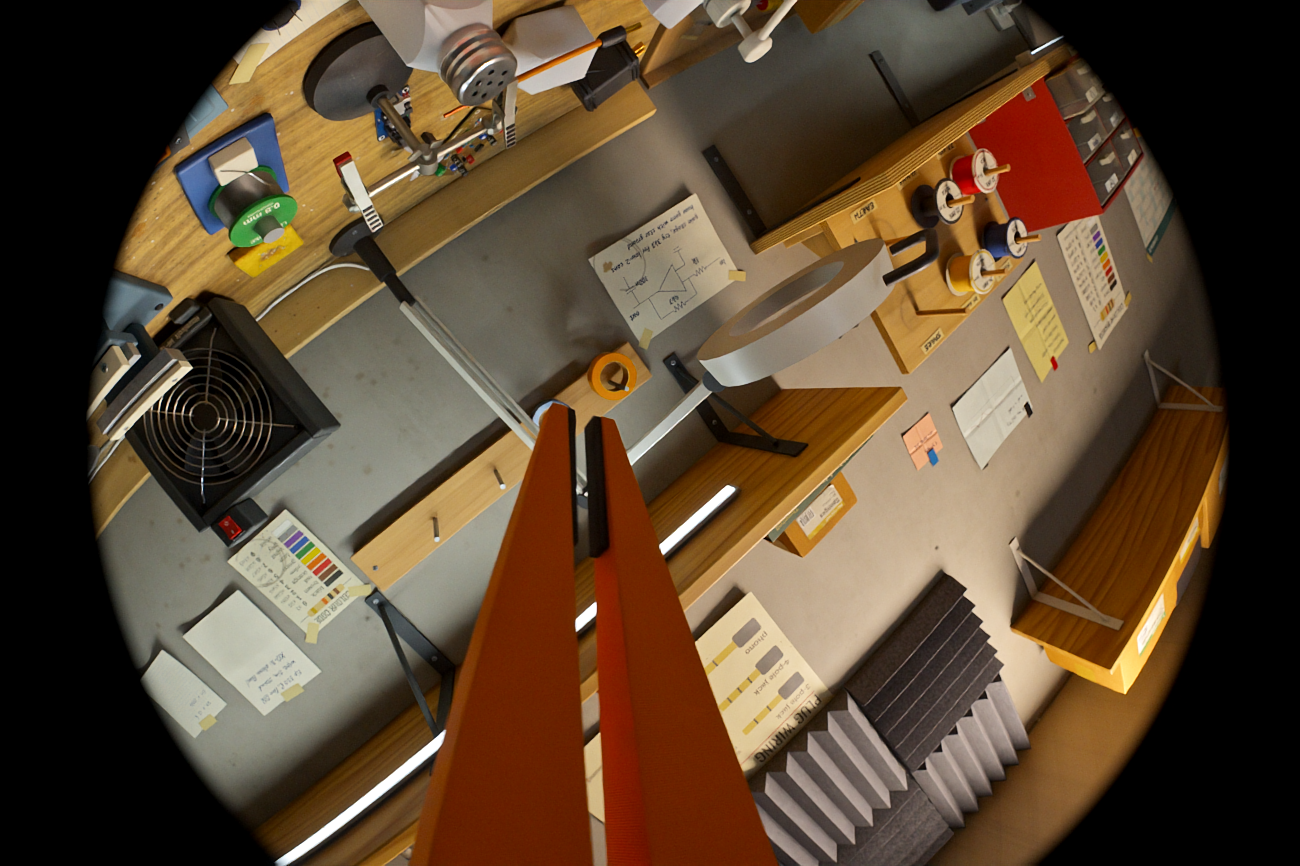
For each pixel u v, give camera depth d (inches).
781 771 31.41
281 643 22.55
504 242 24.65
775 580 31.55
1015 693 41.59
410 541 23.68
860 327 32.08
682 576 19.56
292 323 20.90
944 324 27.01
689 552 20.77
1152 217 44.77
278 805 22.77
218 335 15.82
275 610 22.45
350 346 22.76
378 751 22.36
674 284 27.61
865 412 21.43
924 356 26.68
